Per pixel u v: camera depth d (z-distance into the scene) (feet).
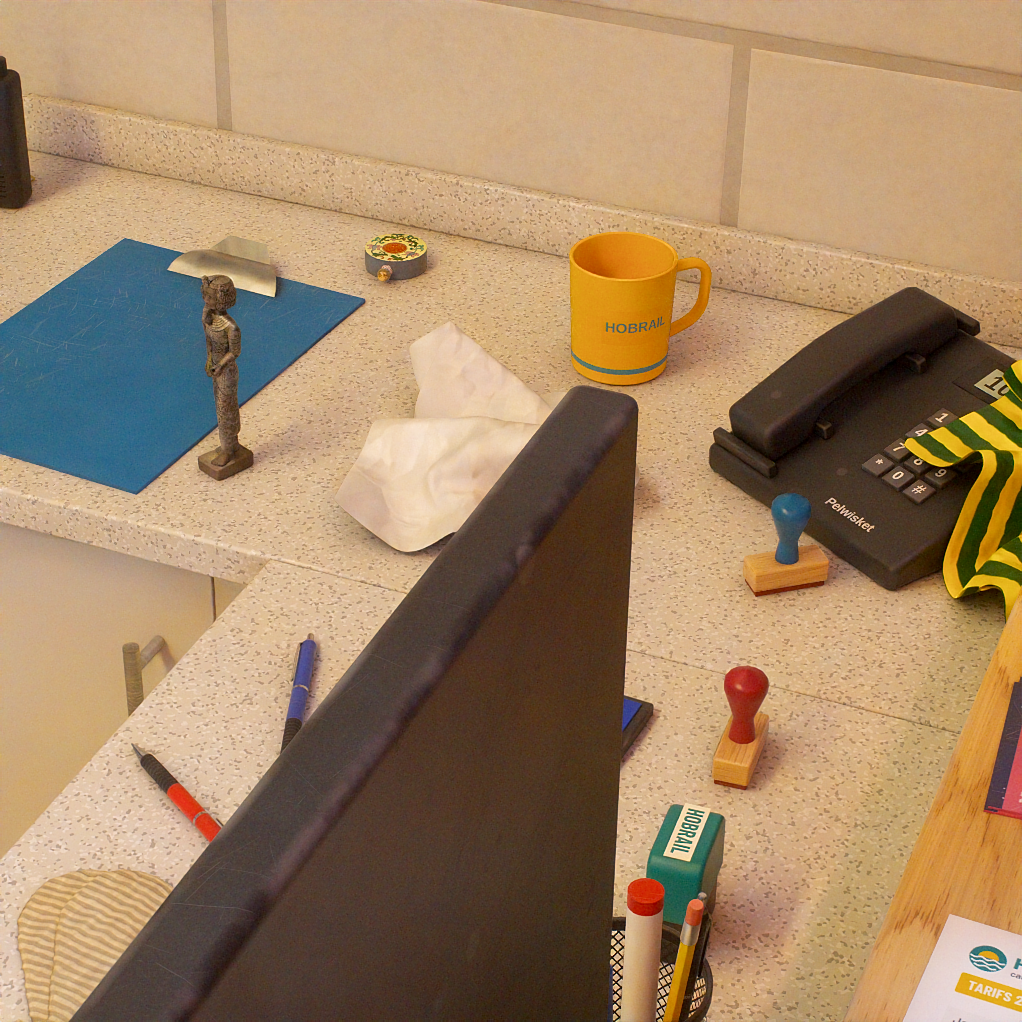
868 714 4.691
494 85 6.223
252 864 2.017
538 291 6.177
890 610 4.991
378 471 5.369
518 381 5.499
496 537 2.445
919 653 4.864
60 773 5.901
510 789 2.557
